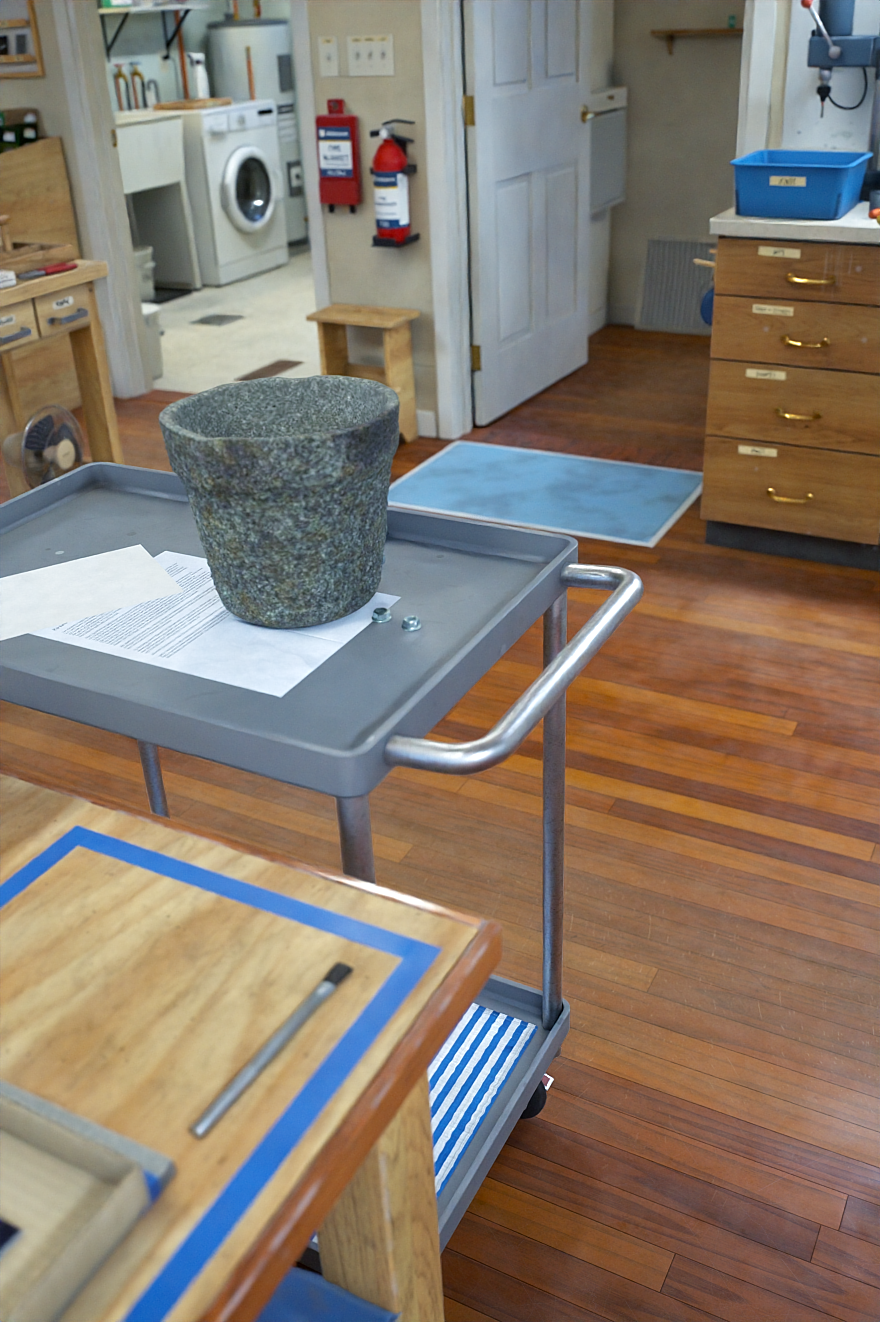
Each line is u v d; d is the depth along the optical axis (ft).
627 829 7.103
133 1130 2.196
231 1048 2.364
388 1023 2.406
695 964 6.093
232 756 3.099
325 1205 2.120
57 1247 1.930
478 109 12.174
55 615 3.881
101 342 10.720
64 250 10.415
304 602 3.612
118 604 3.933
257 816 7.375
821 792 7.338
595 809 7.290
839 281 8.911
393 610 3.814
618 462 12.585
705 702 8.321
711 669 8.718
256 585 3.589
